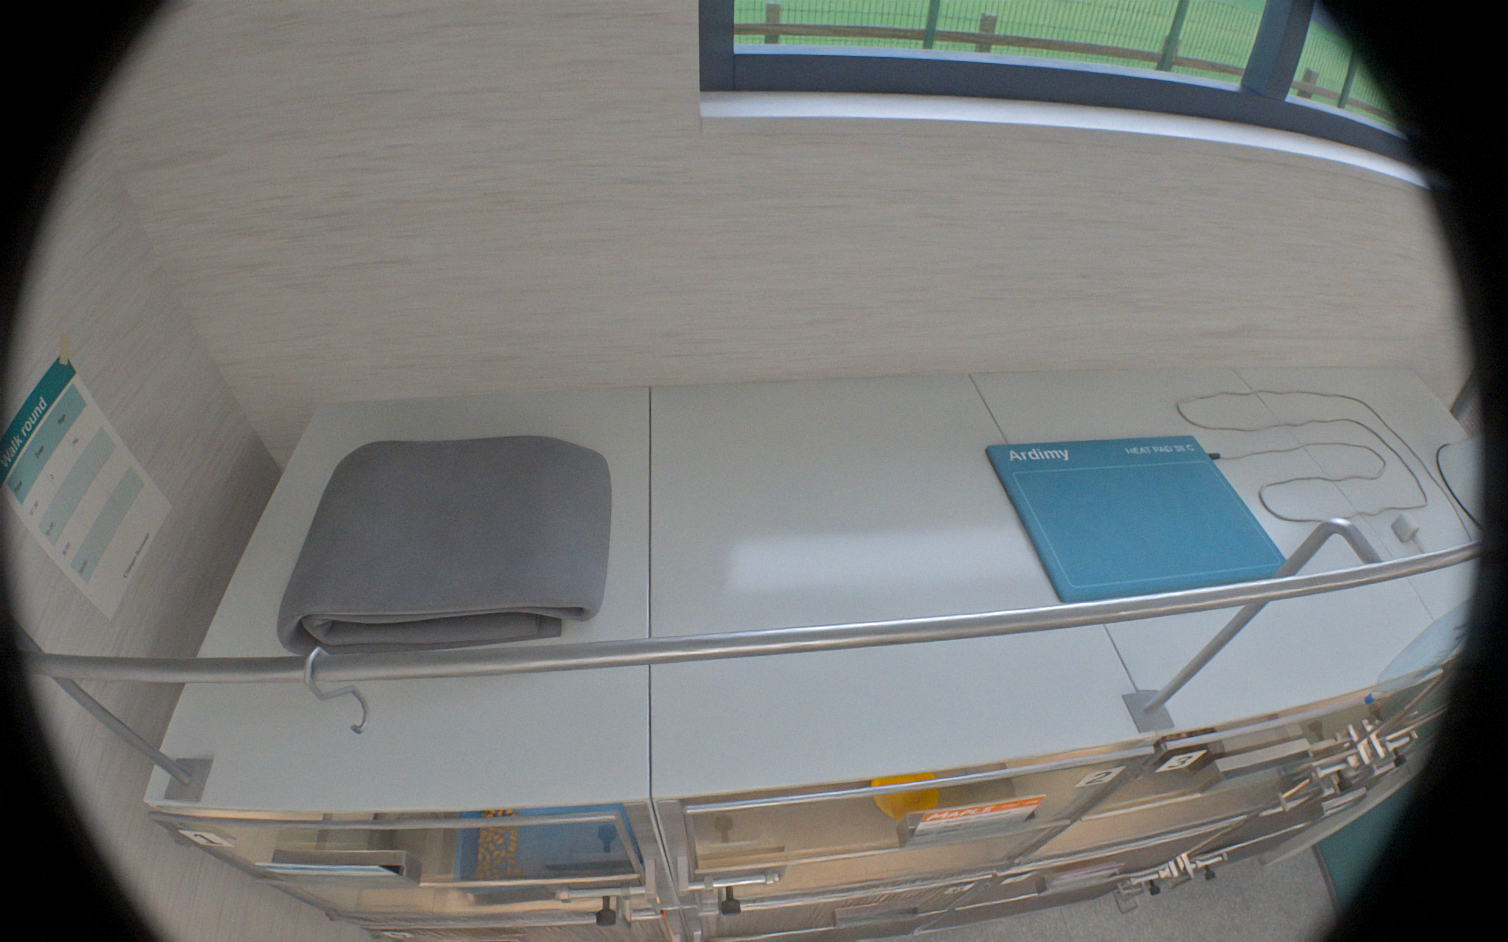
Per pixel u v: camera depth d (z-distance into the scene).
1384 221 1.024
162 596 0.869
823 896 1.099
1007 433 1.090
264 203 0.850
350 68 0.747
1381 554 0.913
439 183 0.869
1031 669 0.783
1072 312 1.131
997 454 1.029
